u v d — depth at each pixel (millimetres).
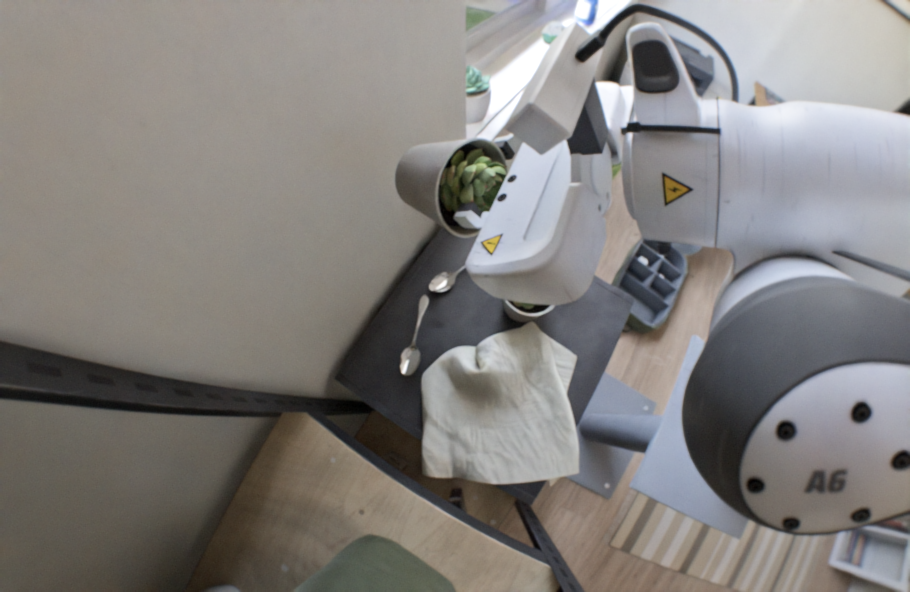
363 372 488
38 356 76
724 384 79
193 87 122
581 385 483
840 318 51
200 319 214
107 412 143
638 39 121
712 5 936
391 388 480
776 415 59
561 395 459
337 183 298
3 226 56
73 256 96
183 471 244
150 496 200
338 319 445
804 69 860
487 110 521
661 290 1375
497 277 186
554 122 123
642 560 1015
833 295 55
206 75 125
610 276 1474
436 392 466
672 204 139
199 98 130
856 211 74
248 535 306
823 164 79
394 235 471
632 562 1015
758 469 62
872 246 75
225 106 149
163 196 141
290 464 347
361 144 296
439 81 342
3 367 54
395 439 747
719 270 1498
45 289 84
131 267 138
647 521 1076
